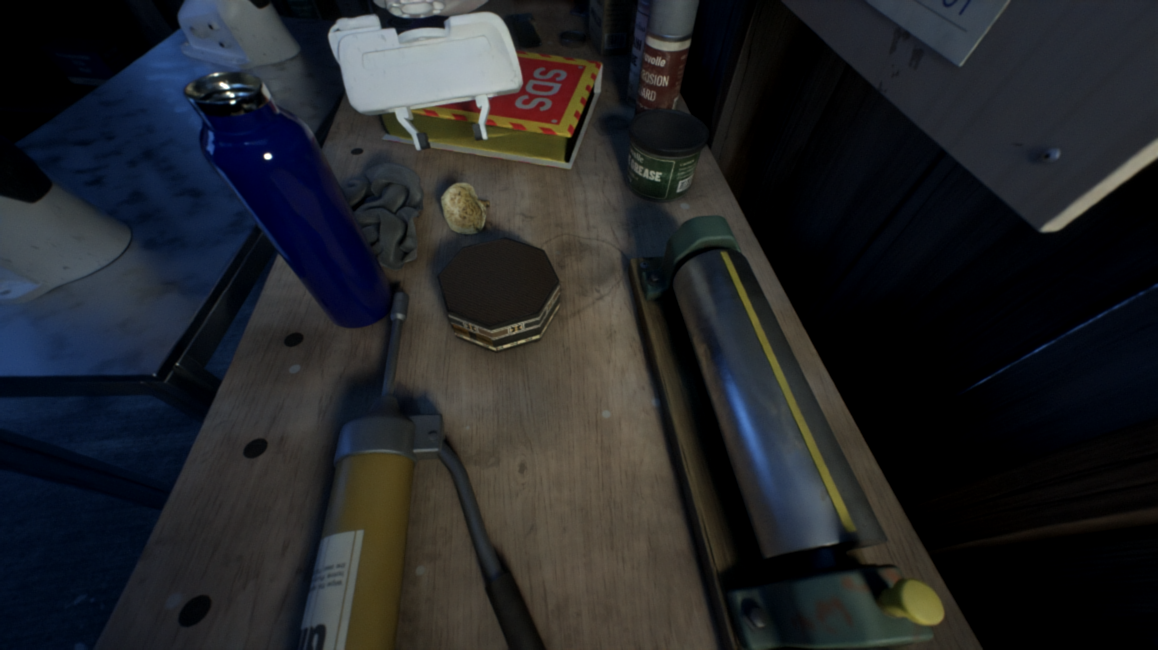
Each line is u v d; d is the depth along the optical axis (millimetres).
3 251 510
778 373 313
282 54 937
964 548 361
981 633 425
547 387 427
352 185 567
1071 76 235
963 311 401
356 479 311
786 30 576
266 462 374
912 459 468
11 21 1950
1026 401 358
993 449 386
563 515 357
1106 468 245
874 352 507
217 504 353
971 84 281
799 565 319
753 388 312
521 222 575
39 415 1306
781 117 655
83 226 557
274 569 328
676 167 563
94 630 1014
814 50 575
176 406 548
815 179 587
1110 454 243
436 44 476
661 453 391
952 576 437
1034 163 251
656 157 553
